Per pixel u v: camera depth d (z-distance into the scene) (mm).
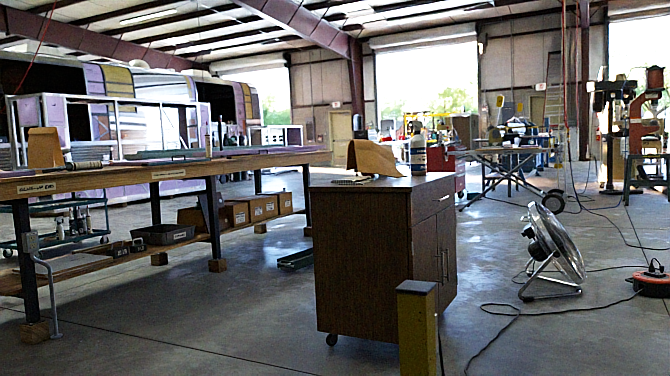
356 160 2454
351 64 17663
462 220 5723
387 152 2641
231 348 2425
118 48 17865
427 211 2291
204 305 3101
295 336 2536
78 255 3240
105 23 16526
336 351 2332
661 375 1964
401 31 17619
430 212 2334
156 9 15241
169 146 15009
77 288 3629
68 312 3092
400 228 2112
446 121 7413
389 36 17374
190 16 15633
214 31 17486
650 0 13667
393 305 2166
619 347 2232
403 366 1238
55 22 15769
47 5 14843
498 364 2124
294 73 20086
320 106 19492
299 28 14625
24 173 2570
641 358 2116
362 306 2240
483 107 16436
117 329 2757
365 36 18243
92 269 3002
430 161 7309
